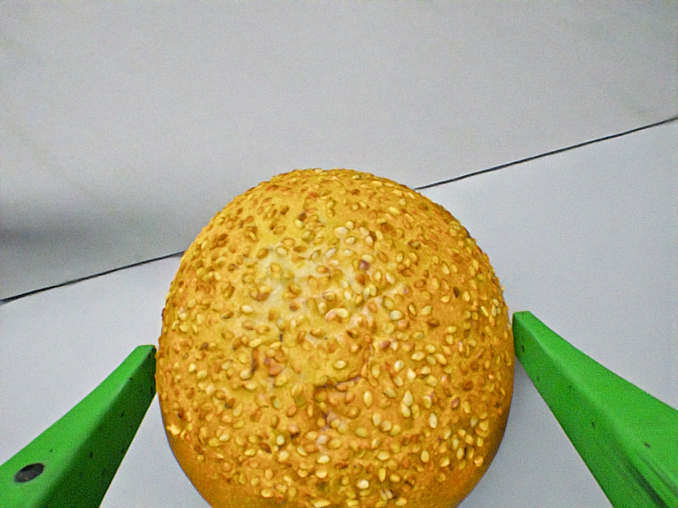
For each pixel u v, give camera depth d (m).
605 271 0.116
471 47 0.127
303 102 0.125
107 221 0.120
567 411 0.078
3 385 0.114
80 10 0.133
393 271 0.081
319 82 0.127
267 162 0.122
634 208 0.119
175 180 0.122
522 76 0.125
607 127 0.122
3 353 0.116
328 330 0.078
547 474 0.107
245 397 0.078
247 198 0.094
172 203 0.121
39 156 0.124
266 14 0.131
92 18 0.132
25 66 0.130
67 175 0.123
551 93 0.124
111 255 0.118
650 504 0.058
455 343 0.081
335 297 0.079
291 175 0.099
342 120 0.124
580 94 0.124
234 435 0.079
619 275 0.115
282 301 0.080
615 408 0.068
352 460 0.076
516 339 0.099
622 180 0.120
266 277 0.082
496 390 0.086
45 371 0.114
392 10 0.130
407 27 0.129
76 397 0.113
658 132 0.122
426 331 0.080
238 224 0.089
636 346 0.112
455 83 0.125
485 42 0.128
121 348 0.115
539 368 0.088
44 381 0.114
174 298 0.091
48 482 0.063
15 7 0.134
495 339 0.086
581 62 0.126
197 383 0.081
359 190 0.091
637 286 0.115
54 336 0.116
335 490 0.077
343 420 0.077
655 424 0.064
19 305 0.118
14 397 0.113
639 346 0.112
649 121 0.122
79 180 0.123
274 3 0.132
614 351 0.112
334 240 0.082
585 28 0.128
